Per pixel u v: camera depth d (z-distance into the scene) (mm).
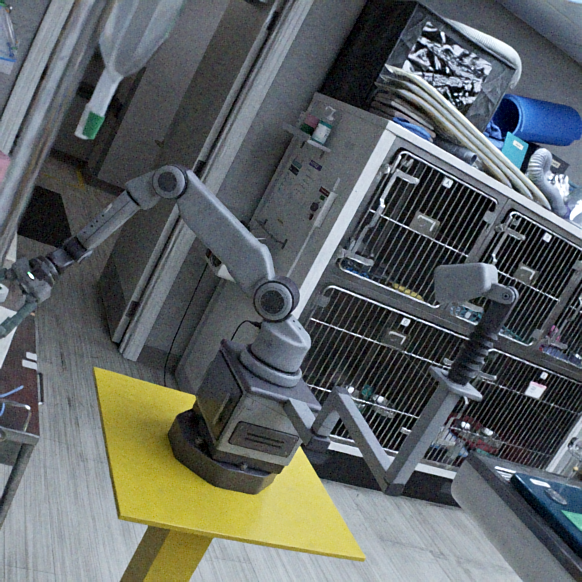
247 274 1313
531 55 3727
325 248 2860
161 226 3652
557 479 2064
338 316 3884
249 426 1282
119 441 1289
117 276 4118
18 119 3025
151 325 3634
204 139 3513
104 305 4168
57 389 3033
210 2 6549
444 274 871
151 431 1380
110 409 1381
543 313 3502
